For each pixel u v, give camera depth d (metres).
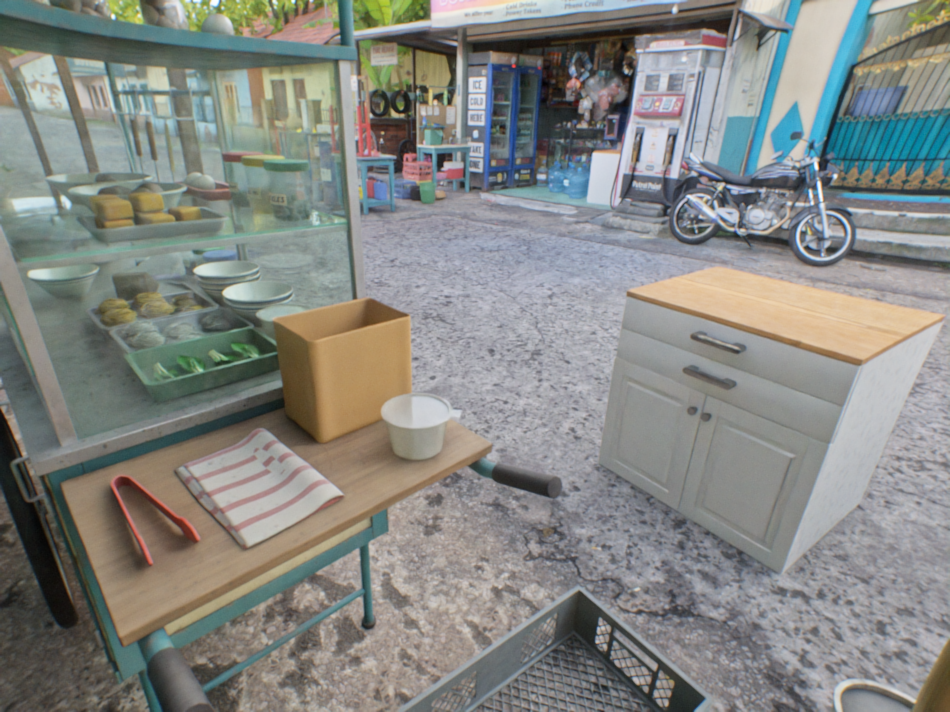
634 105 6.966
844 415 1.564
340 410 0.971
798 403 1.632
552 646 1.547
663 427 2.039
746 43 6.646
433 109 9.553
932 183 6.612
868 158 6.962
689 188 7.115
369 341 0.961
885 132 6.798
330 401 0.949
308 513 0.797
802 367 1.598
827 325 1.707
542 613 1.451
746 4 6.288
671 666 1.322
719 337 1.779
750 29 6.595
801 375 1.606
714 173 5.925
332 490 0.832
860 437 1.770
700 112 6.661
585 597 1.513
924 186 6.661
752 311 1.818
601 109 9.212
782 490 1.738
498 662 1.394
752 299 1.936
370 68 13.606
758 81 7.174
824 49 6.870
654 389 2.036
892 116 6.714
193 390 1.034
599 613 1.482
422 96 13.067
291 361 0.966
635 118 7.002
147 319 1.296
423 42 12.545
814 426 1.612
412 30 9.696
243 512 0.795
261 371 1.110
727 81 6.608
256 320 1.330
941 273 5.215
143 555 0.723
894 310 1.846
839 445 1.652
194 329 1.296
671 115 6.564
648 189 7.118
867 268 5.388
